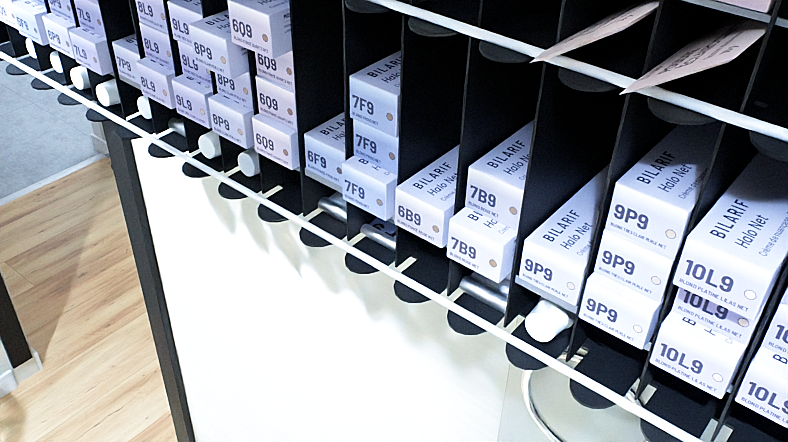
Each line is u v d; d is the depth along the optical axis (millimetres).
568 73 359
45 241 2800
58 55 717
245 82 550
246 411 1276
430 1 434
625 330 421
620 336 425
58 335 2433
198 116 596
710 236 356
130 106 690
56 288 2604
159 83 611
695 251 357
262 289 1046
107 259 2728
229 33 522
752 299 350
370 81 471
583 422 753
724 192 385
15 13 709
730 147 364
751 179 394
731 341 386
